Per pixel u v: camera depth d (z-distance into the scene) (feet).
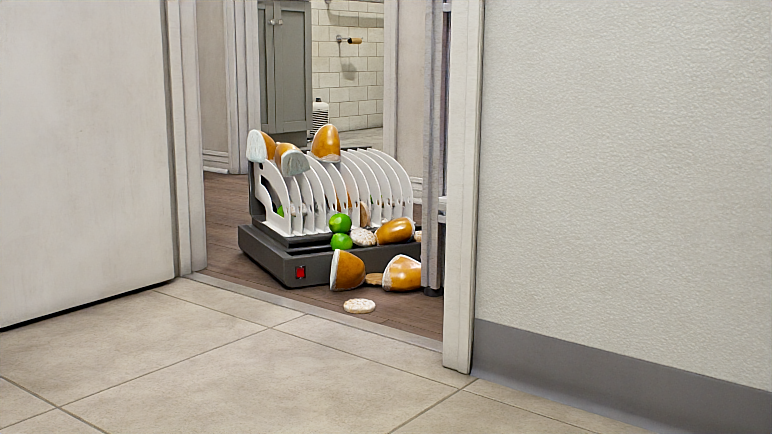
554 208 3.949
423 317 5.348
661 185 3.590
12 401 4.038
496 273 4.231
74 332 5.021
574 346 3.997
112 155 5.477
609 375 3.901
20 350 4.717
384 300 5.704
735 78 3.317
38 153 5.026
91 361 4.559
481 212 4.226
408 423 3.831
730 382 3.537
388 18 9.172
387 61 9.285
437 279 5.744
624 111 3.641
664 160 3.563
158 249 5.914
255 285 6.043
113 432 3.721
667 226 3.604
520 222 4.086
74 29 5.116
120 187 5.565
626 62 3.597
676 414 3.716
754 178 3.336
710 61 3.369
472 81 4.062
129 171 5.609
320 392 4.169
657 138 3.566
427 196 5.661
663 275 3.654
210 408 3.975
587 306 3.925
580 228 3.878
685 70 3.440
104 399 4.068
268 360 4.592
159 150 5.799
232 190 10.070
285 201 6.223
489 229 4.212
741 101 3.317
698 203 3.499
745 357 3.482
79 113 5.226
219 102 11.372
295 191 6.287
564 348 4.035
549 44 3.820
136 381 4.290
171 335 4.980
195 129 6.205
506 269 4.187
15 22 4.791
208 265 6.589
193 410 3.952
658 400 3.761
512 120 4.016
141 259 5.798
